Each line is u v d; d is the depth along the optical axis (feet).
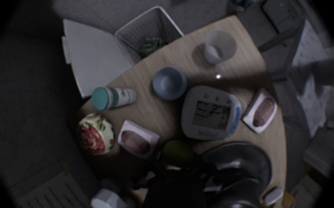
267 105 0.629
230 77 0.759
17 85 0.534
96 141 0.779
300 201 1.794
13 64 0.469
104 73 1.343
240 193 0.515
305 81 0.584
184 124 0.683
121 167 1.005
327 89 0.452
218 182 0.418
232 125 0.687
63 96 1.191
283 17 1.836
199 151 0.860
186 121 0.679
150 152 0.857
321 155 1.559
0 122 0.274
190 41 0.776
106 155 1.019
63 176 0.737
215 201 0.551
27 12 0.379
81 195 0.785
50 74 1.052
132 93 0.813
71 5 0.866
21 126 0.512
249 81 0.734
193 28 3.398
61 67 1.282
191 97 0.658
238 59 0.730
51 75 1.067
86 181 0.956
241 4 2.143
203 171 0.593
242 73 0.737
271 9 2.114
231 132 0.694
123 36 2.328
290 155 3.117
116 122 0.950
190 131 0.688
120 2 1.358
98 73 1.249
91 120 0.786
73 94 1.383
